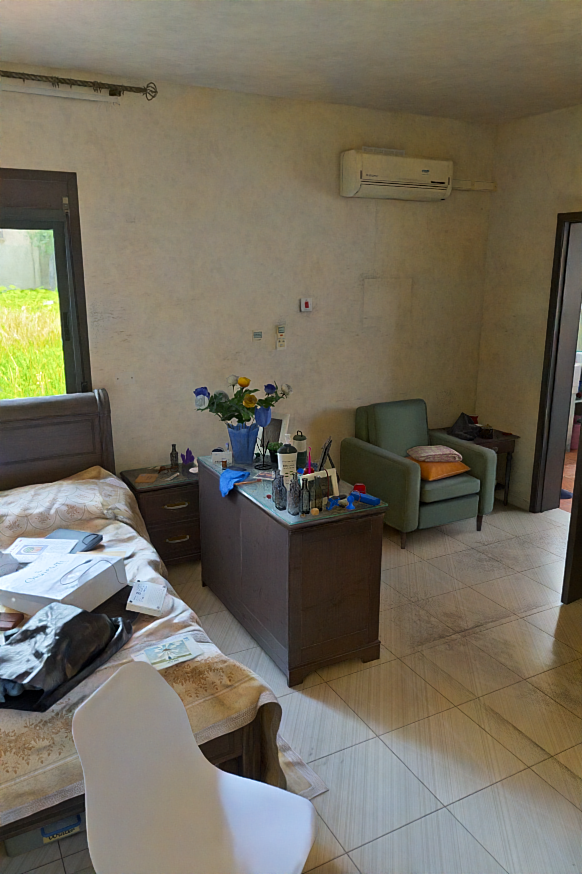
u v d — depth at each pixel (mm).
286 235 4365
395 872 2066
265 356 4489
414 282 4925
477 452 4548
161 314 4094
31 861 2101
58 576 2582
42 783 1896
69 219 3730
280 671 3083
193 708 2119
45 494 3448
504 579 3989
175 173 3946
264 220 4271
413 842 2173
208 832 1711
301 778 2435
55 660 2005
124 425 4140
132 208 3876
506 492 5178
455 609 3640
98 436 3906
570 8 2700
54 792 1924
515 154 4824
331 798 2351
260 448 3768
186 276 4115
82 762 1481
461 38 3063
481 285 5230
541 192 4662
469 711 2811
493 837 2193
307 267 4488
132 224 3896
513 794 2371
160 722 1783
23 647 2095
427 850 2143
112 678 1680
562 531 4708
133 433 4179
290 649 2922
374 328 4850
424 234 4872
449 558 4272
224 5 2678
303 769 2482
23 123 3523
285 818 1722
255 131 4115
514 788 2398
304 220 4401
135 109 3765
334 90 3987
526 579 3990
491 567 4147
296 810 1742
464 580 3974
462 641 3331
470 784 2416
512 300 5006
